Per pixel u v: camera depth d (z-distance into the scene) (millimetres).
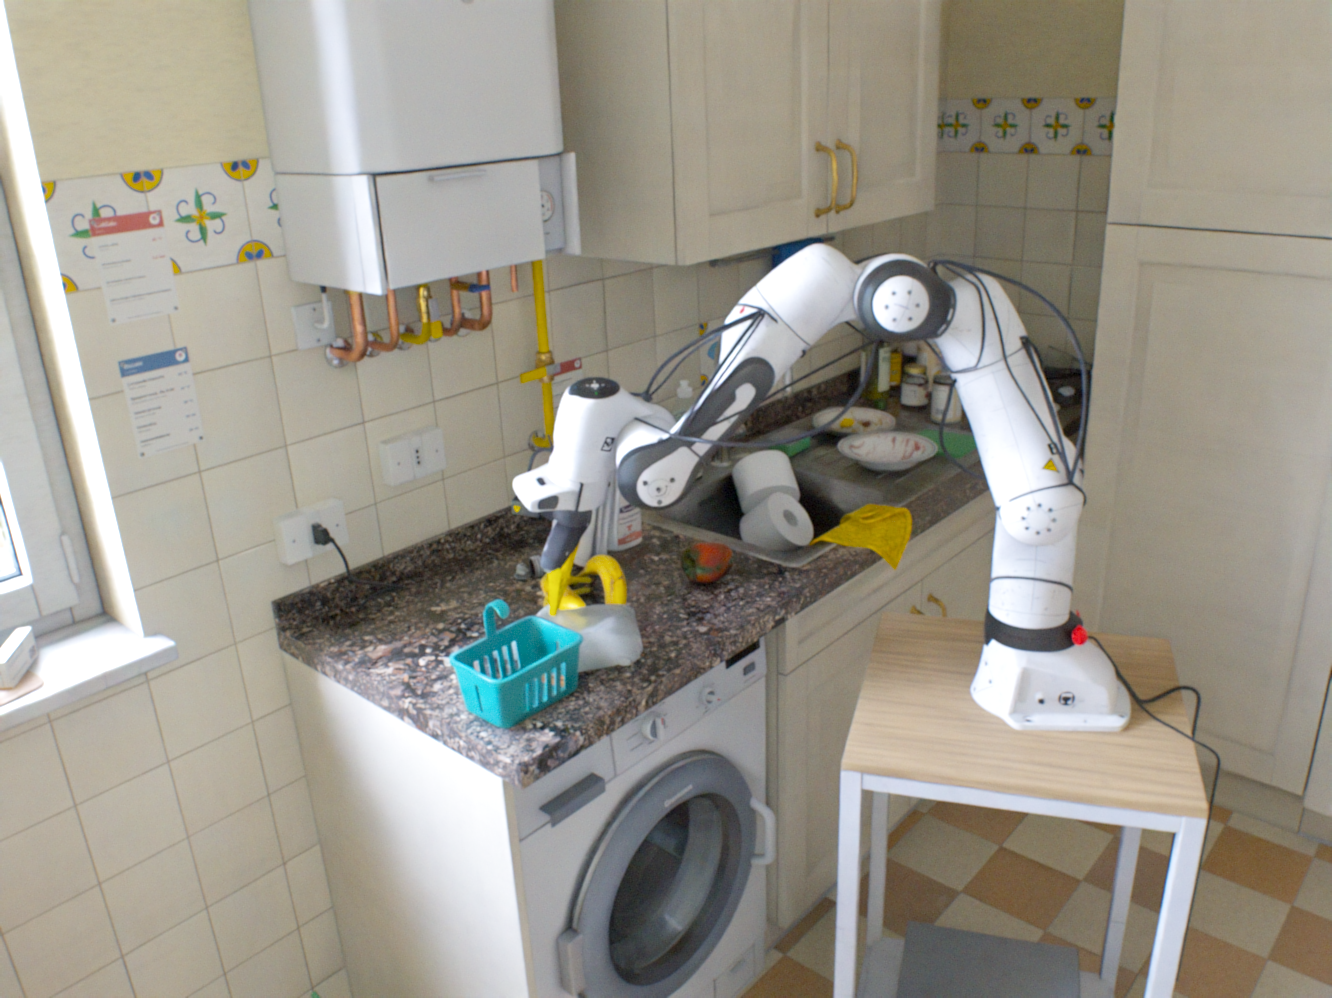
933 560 2304
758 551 1996
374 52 1434
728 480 2396
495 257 1658
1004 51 2938
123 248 1484
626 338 2293
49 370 1567
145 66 1454
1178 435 2367
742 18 1858
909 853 2528
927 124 2394
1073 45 2811
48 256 1437
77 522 1654
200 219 1558
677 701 1754
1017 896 2375
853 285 1404
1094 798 1360
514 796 1510
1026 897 2370
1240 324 2212
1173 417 2363
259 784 1838
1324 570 2238
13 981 1575
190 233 1551
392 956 1889
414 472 1913
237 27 1538
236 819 1817
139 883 1703
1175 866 1359
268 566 1765
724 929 1937
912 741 1489
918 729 1516
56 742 1558
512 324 2049
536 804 1545
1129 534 2512
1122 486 2494
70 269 1437
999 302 1374
